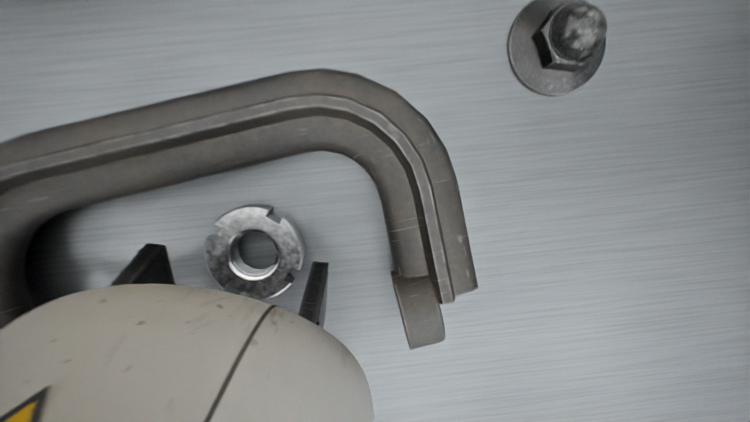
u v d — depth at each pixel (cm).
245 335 6.2
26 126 11.2
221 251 11.1
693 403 13.2
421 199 9.7
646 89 11.8
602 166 12.1
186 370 5.4
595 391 13.0
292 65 11.3
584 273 12.5
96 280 11.9
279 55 11.3
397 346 12.5
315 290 9.0
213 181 11.6
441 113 11.7
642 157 12.1
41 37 10.9
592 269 12.5
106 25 11.0
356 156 10.3
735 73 11.9
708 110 12.0
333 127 10.1
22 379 5.1
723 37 11.7
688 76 11.8
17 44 10.9
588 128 11.9
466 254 10.4
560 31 10.1
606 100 11.8
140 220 11.7
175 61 11.2
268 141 10.1
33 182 9.9
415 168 9.6
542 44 10.7
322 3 11.1
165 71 11.2
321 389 6.2
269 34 11.2
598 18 9.7
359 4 11.2
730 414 13.4
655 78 11.8
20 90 11.1
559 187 12.1
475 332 12.6
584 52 10.2
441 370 12.7
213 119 9.4
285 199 11.8
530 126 11.8
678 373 13.1
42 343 5.6
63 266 11.8
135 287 6.8
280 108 9.5
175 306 6.3
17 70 11.0
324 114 9.8
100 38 11.0
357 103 9.5
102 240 11.7
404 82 11.5
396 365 12.6
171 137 9.4
